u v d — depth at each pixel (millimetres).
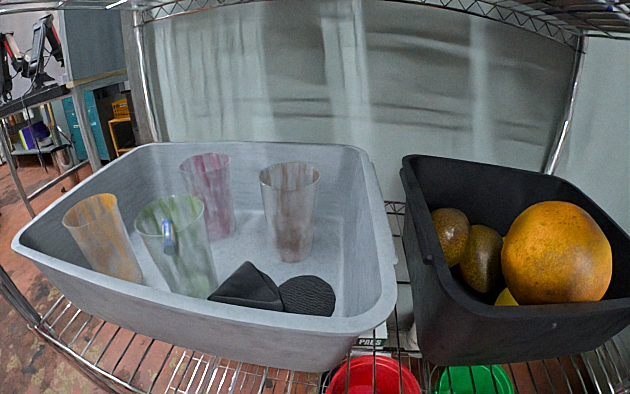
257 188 460
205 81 473
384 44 386
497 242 279
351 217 370
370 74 418
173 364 747
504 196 365
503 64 350
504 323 153
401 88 420
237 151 436
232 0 383
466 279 293
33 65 755
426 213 245
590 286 126
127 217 412
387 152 487
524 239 198
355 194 367
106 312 234
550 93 345
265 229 436
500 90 376
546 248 169
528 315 132
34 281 967
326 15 378
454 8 308
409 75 405
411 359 762
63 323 802
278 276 347
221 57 443
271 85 459
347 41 396
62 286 225
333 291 320
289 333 169
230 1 384
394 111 444
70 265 178
